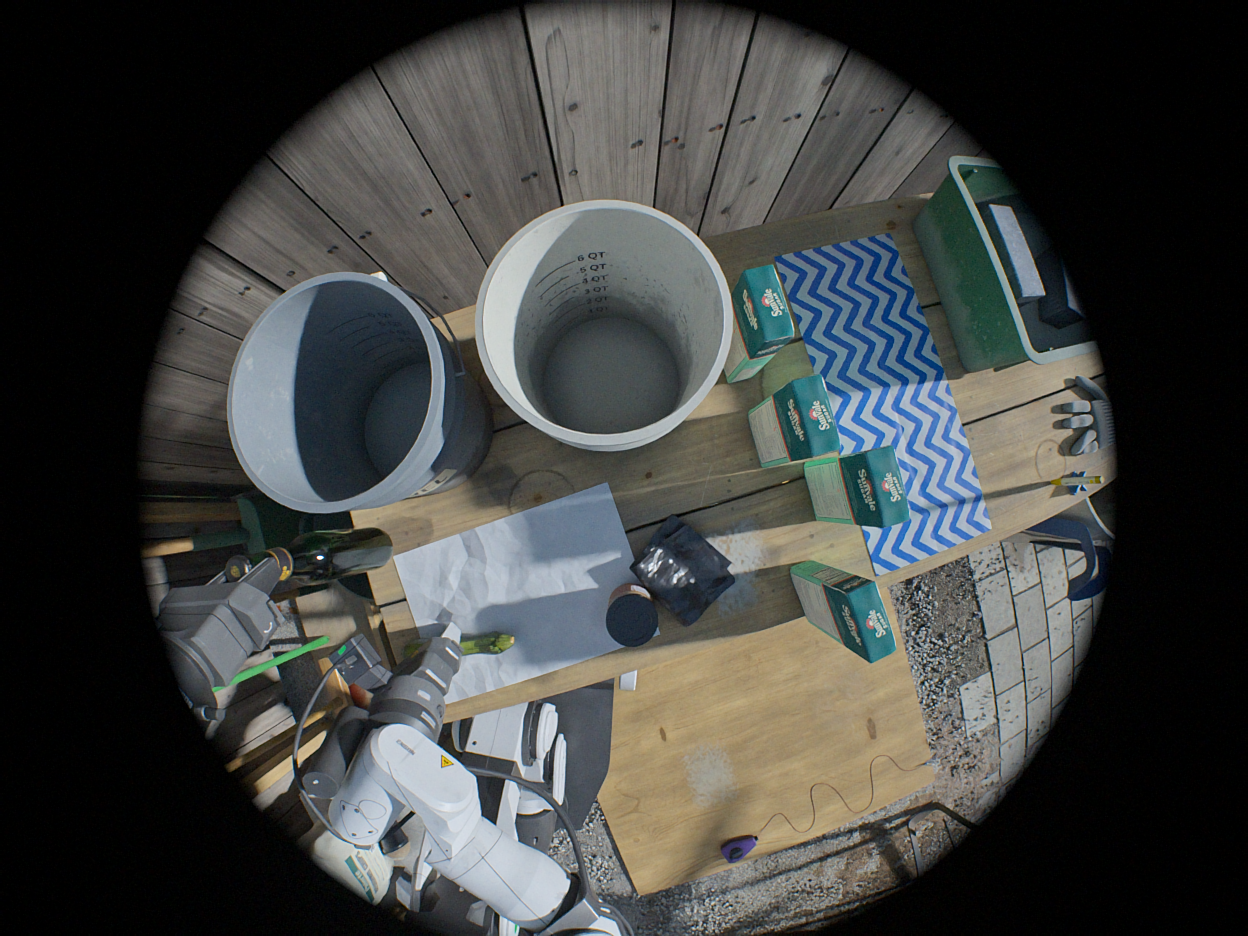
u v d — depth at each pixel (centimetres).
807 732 140.2
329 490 47.5
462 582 63.2
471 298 74.1
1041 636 142.2
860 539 63.7
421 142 40.3
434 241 56.5
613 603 55.0
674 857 138.2
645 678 140.9
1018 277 56.8
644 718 140.4
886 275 65.3
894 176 69.8
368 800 34.0
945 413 64.4
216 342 57.6
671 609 60.9
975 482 64.0
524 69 35.5
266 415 44.7
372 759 34.3
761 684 140.9
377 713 41.6
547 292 51.7
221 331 56.0
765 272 47.3
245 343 40.4
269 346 43.0
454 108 37.6
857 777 139.5
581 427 63.7
